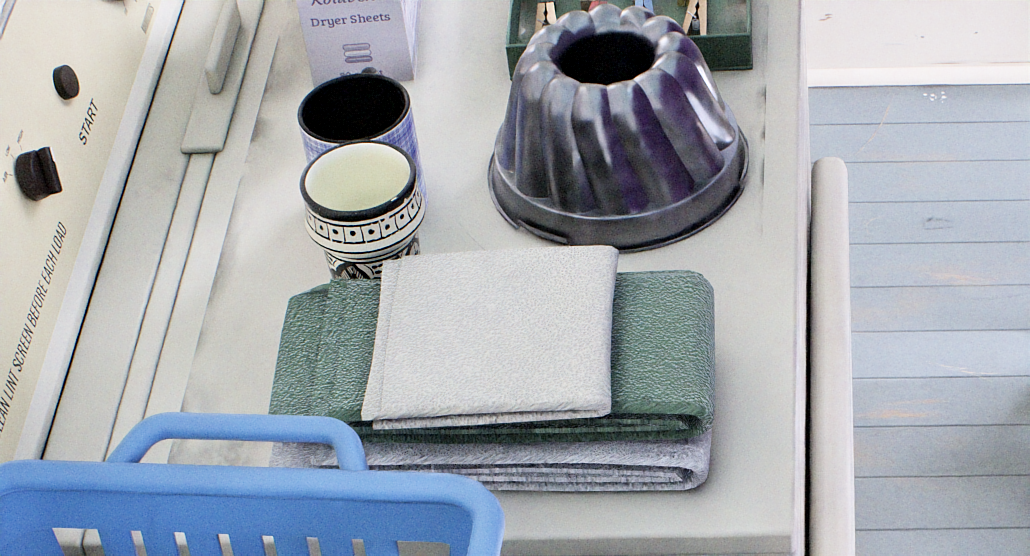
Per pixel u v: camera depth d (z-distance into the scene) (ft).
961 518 9.101
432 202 5.816
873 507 9.155
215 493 4.212
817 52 10.798
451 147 5.955
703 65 5.665
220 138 5.987
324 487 4.182
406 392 4.966
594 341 5.042
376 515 4.245
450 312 5.126
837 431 6.004
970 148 10.555
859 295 9.944
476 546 4.064
